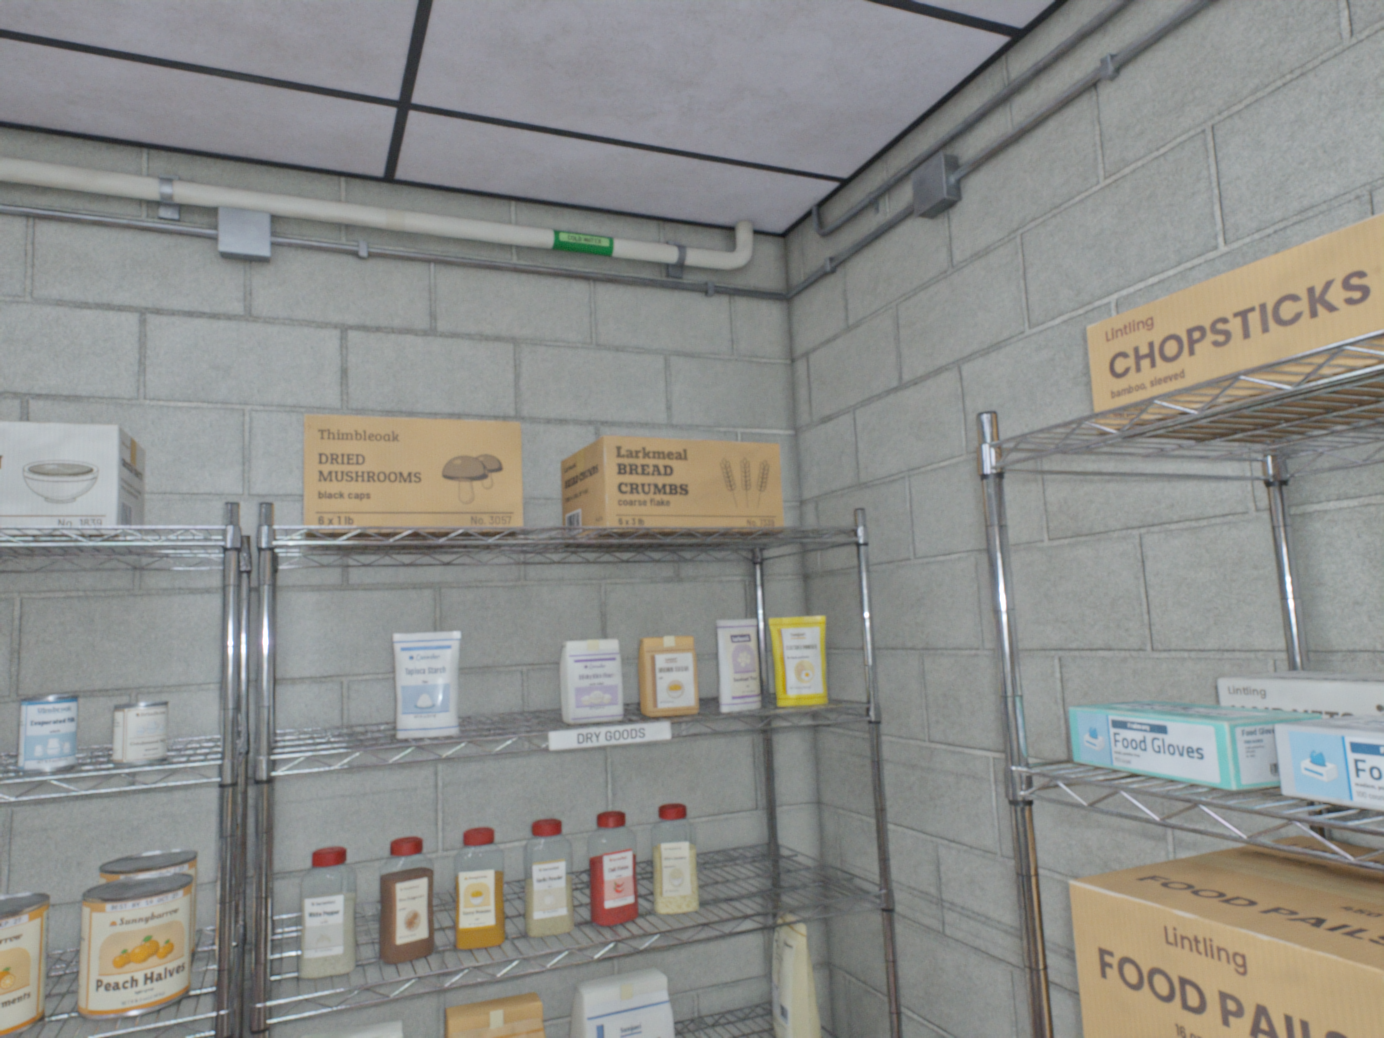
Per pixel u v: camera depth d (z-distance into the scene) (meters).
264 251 2.102
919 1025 2.109
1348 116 1.270
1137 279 1.575
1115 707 1.070
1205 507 1.456
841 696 2.405
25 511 1.562
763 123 2.086
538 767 2.237
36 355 1.951
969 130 1.964
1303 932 0.855
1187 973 0.916
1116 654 1.610
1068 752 1.708
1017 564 1.827
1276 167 1.359
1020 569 1.820
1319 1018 0.806
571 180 2.307
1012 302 1.844
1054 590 1.739
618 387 2.440
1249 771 0.900
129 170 2.062
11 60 1.768
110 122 1.981
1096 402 1.097
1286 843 1.171
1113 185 1.622
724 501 2.025
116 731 1.526
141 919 1.495
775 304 2.657
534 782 2.229
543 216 2.420
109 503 1.604
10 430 1.570
